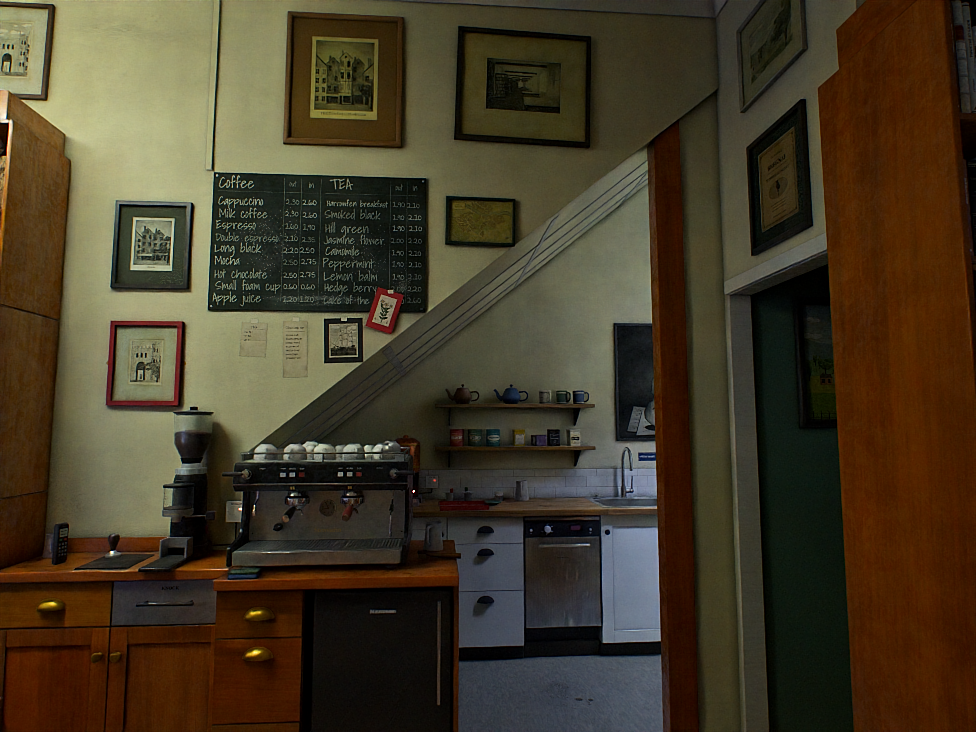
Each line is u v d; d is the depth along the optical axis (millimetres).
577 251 4500
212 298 2655
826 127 1876
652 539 3779
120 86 2725
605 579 3724
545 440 4158
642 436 4394
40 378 2471
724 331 2866
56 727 2149
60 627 2185
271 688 2068
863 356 1706
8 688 2150
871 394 1673
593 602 3701
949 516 1413
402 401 4291
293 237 2709
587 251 4506
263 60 2789
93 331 2612
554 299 4450
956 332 1397
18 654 2163
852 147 1756
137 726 2171
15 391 2324
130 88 2728
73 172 2671
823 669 2716
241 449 2612
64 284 2621
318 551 2318
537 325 4421
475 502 3915
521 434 4174
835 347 1827
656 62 2942
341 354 2683
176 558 2323
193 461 2471
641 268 4526
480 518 3701
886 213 1621
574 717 2949
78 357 2596
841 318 1801
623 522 3767
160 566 2194
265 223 2706
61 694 2161
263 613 2071
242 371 2645
